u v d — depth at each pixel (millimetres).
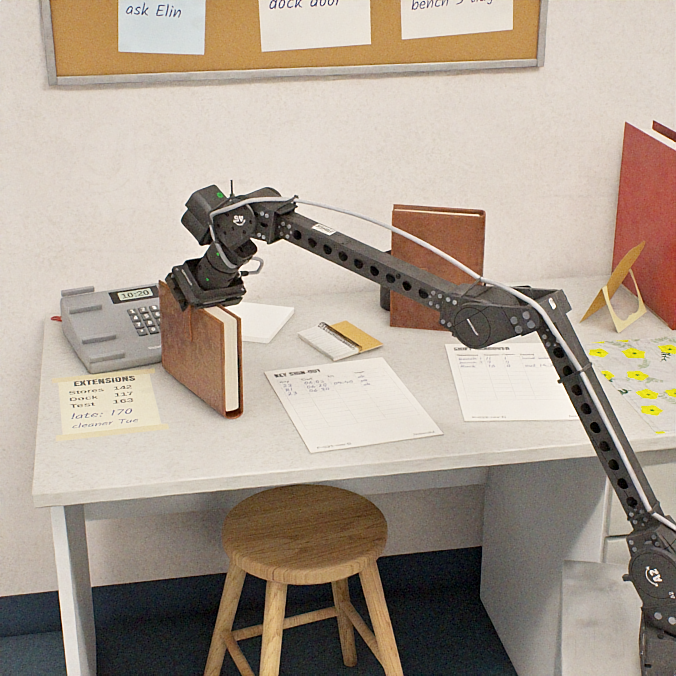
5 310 2395
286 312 2361
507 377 2117
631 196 2436
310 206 2426
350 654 2555
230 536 2192
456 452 1883
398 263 1752
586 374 1629
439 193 2464
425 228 2236
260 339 2256
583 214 2538
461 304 1671
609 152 2496
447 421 1976
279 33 2273
